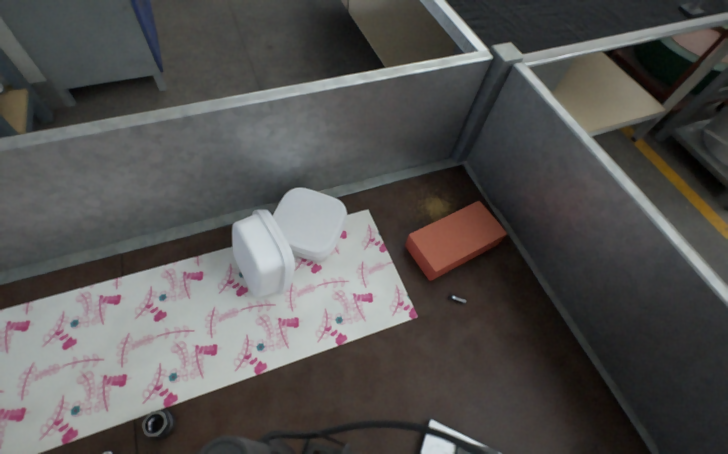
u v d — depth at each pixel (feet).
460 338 2.459
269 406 2.176
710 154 6.188
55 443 2.010
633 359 2.156
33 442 2.006
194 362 2.267
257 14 7.880
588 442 2.196
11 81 5.284
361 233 2.811
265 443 1.140
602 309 2.268
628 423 2.265
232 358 2.294
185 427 2.093
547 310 2.602
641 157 6.505
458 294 2.617
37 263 2.506
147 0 6.686
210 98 6.505
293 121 2.284
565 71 5.751
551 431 2.213
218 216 2.788
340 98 2.264
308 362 2.316
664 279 1.861
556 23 3.957
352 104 2.339
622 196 1.953
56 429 2.043
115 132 1.921
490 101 2.671
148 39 5.748
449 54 6.383
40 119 5.872
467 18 3.886
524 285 2.688
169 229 2.704
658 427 2.121
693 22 4.242
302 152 2.543
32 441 2.008
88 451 2.006
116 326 2.342
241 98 2.071
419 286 2.627
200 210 2.670
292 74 6.979
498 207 2.954
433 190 3.071
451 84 2.505
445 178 3.145
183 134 2.079
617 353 2.251
